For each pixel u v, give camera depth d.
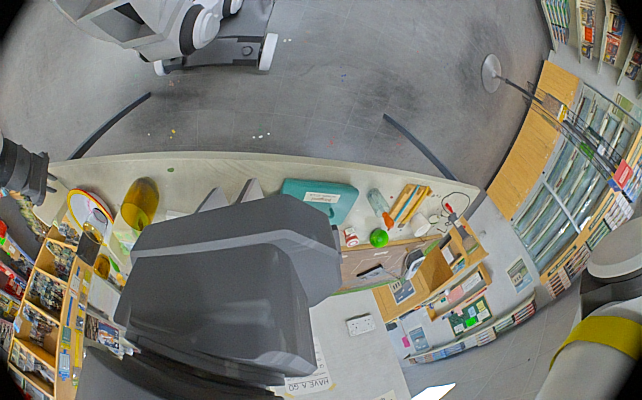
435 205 0.592
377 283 0.900
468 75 1.013
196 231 0.069
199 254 0.062
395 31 0.772
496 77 0.937
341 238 0.566
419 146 0.927
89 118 0.464
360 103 1.112
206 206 0.113
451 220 0.682
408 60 0.927
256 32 0.566
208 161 0.304
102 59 0.290
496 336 1.560
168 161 0.273
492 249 2.363
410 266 0.727
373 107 1.147
